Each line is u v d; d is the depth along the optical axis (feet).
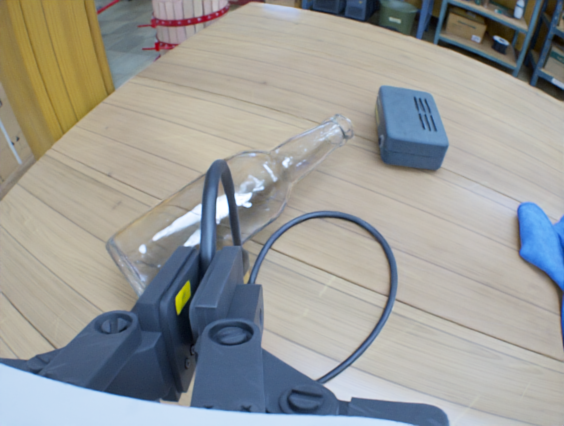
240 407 0.172
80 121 1.288
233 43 1.655
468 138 1.259
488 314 0.832
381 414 0.193
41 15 0.937
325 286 0.886
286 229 0.971
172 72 1.486
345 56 1.589
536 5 4.936
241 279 0.382
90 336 0.225
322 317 0.837
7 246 0.917
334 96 1.371
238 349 0.224
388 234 0.983
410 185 1.096
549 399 0.665
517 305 0.842
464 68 1.625
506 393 0.696
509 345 0.774
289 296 0.869
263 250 0.923
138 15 8.125
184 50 1.620
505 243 0.968
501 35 7.142
